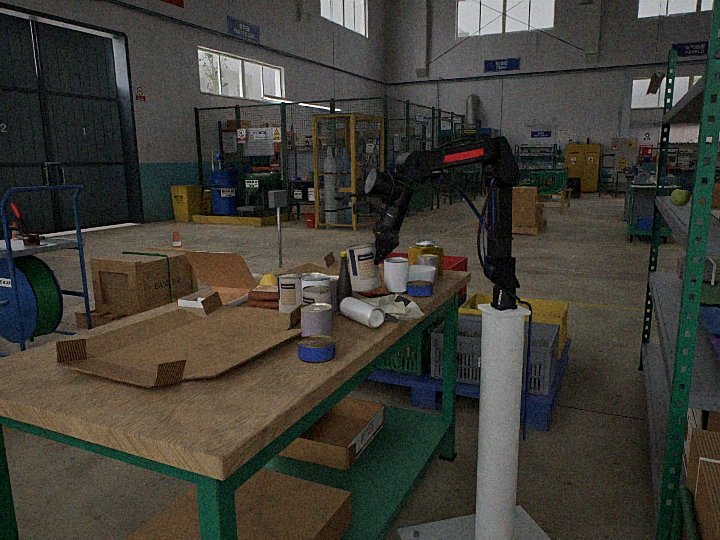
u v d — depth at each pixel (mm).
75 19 9499
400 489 1772
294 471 1882
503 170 1376
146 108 11040
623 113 18407
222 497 892
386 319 1516
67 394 1053
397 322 1488
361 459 1952
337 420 2239
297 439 1935
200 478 889
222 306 1606
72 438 1019
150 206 11322
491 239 1438
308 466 1912
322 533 1442
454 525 1835
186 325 1475
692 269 1427
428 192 12912
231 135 11977
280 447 1049
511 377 1487
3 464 1197
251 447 886
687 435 1888
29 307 3245
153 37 11067
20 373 1162
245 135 11764
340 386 1267
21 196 9246
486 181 1437
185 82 11954
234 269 1739
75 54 9948
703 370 1650
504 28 19654
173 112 11703
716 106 1341
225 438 878
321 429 2166
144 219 11204
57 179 9812
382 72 21357
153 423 932
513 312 1456
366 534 1561
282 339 1295
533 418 2497
